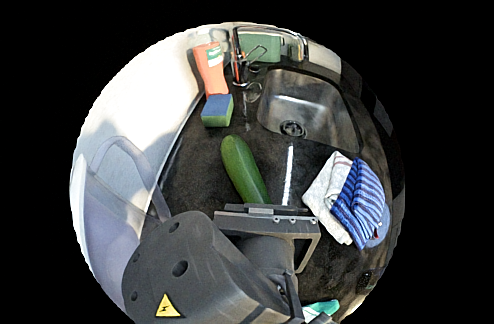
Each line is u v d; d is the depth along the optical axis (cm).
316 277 22.6
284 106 65.4
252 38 37.3
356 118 35.4
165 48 17.5
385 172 27.8
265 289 5.9
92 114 10.0
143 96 21.3
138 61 13.2
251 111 37.6
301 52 22.9
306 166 30.6
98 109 11.2
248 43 41.0
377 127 144.5
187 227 6.1
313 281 22.4
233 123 36.4
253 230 14.0
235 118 37.1
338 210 22.9
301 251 16.7
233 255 5.3
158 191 31.8
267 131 34.6
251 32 32.5
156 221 29.3
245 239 14.6
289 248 13.7
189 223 6.3
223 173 31.7
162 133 31.2
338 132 53.2
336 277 21.8
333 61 43.0
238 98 40.2
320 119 61.3
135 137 23.4
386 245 20.7
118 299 16.0
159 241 6.4
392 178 113.3
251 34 34.4
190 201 30.2
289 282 6.8
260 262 11.7
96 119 12.0
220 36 34.9
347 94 40.9
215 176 31.6
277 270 10.8
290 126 61.3
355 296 18.0
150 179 30.8
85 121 8.3
